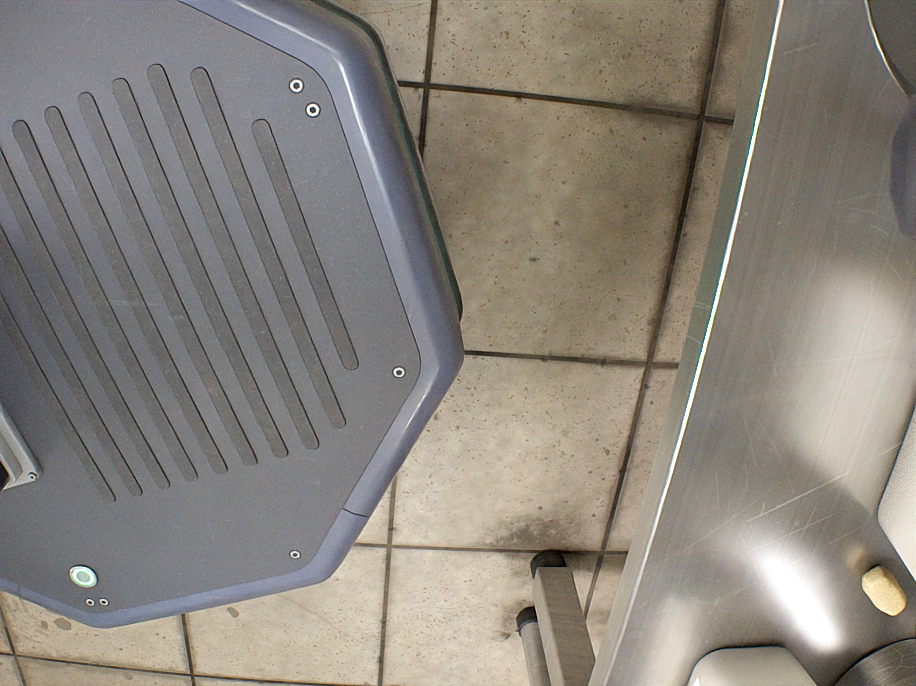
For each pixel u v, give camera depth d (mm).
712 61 627
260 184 404
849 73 374
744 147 397
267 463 482
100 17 359
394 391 464
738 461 479
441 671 928
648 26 612
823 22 362
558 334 732
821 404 464
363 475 491
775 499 496
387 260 428
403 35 605
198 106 384
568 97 635
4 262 411
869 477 495
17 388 448
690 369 457
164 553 510
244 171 400
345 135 397
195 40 369
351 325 444
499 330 726
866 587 521
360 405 467
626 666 559
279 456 478
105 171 395
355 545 829
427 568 849
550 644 726
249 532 505
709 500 491
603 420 777
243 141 394
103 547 506
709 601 534
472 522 824
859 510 507
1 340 433
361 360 454
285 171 401
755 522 503
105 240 410
